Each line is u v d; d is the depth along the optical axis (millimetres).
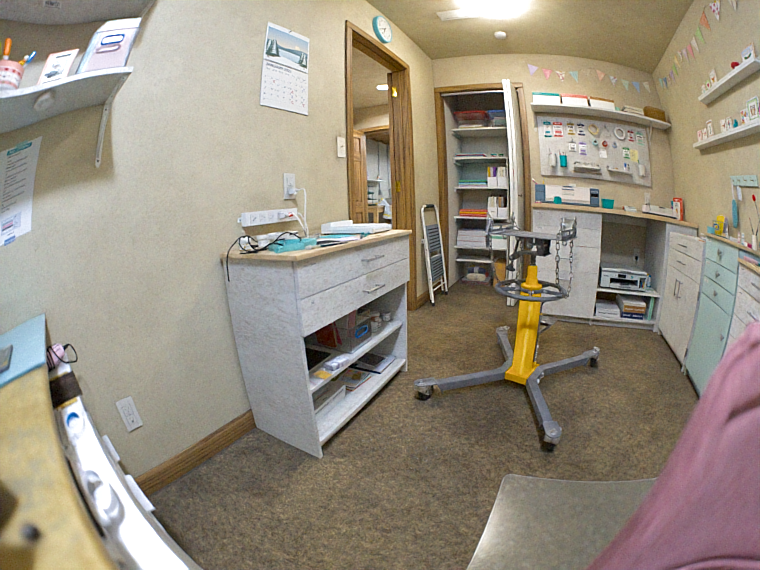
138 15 405
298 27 1153
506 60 2371
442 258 3061
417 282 2740
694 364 1046
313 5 1185
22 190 277
